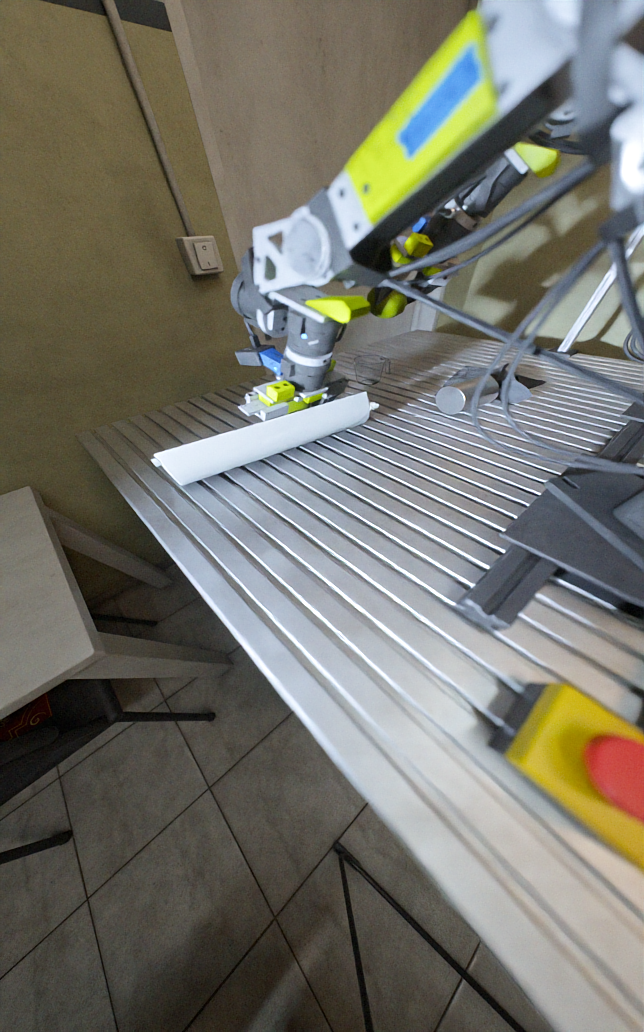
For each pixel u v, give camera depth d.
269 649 0.258
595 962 0.149
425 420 0.547
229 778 0.774
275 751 0.810
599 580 0.249
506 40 0.128
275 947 0.588
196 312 0.703
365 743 0.208
